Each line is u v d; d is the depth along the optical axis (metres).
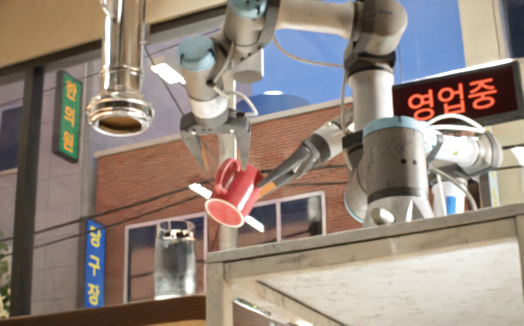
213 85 1.643
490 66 3.231
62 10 4.275
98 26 4.147
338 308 1.634
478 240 1.223
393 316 1.700
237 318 1.569
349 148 1.612
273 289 1.510
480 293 1.571
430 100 3.285
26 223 4.026
